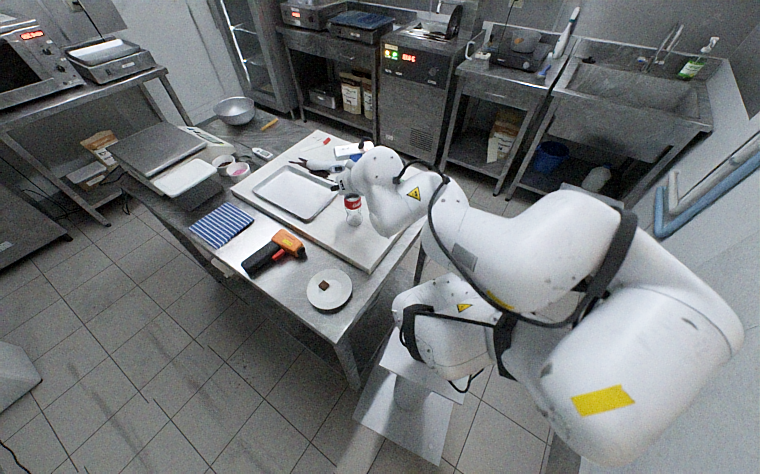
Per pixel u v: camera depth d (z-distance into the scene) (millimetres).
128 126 2299
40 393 1339
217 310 1603
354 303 717
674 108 1617
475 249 274
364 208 893
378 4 2291
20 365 1320
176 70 2409
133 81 1756
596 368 214
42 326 1549
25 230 1709
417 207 469
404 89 2008
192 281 1725
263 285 752
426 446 1190
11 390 1266
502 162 2147
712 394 654
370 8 2319
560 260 235
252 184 971
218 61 2655
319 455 1183
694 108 1389
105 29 1959
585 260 242
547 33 1797
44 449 1202
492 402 1303
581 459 968
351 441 1213
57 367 1413
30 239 1745
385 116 2262
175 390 1343
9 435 1235
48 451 1198
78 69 1711
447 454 1182
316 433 1232
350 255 776
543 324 249
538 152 2017
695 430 651
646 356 208
